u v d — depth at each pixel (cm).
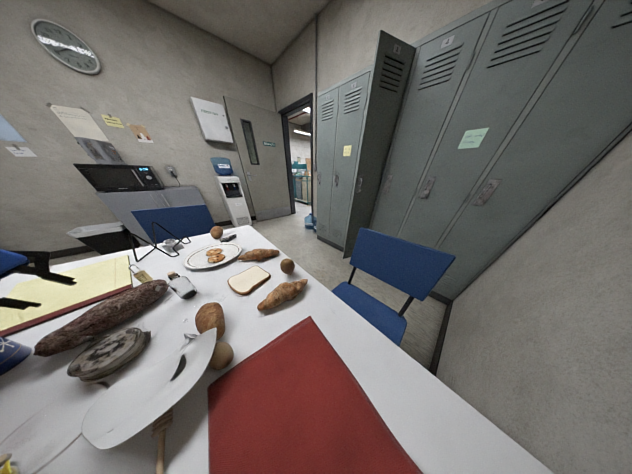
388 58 74.5
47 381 23.3
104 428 17.8
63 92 127.9
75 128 138.2
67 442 18.2
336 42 139.4
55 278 26.8
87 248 174.1
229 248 62.5
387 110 88.6
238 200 234.9
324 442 18.5
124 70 141.9
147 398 21.1
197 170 209.9
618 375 21.9
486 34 61.2
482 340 54.4
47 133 130.9
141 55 144.3
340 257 179.9
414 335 95.4
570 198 57.0
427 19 95.3
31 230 145.9
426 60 75.9
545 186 64.3
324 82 163.3
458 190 85.7
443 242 101.4
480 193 79.5
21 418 19.9
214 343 23.0
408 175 101.7
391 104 87.6
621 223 34.4
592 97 51.1
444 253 47.1
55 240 157.4
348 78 106.7
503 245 80.6
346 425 19.7
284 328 32.1
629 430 18.7
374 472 16.7
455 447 18.7
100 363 23.2
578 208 49.9
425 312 111.6
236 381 23.4
